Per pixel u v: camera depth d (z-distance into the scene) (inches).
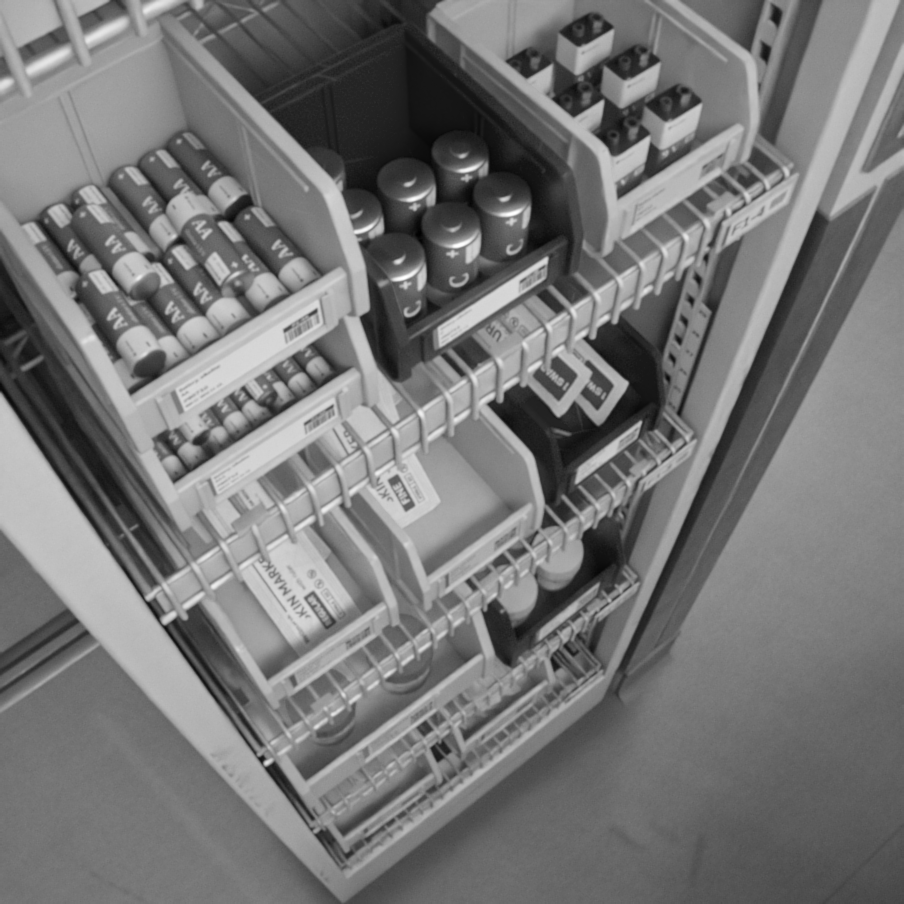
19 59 9.40
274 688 28.37
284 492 32.55
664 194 21.46
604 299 22.11
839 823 59.30
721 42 20.78
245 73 35.48
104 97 17.39
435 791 52.45
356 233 19.51
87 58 9.87
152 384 15.58
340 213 15.60
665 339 33.62
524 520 30.50
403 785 51.97
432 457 33.11
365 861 52.27
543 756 61.15
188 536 31.87
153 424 16.04
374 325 19.56
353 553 28.89
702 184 22.14
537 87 21.98
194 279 17.22
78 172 18.20
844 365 73.25
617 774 60.67
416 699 41.77
